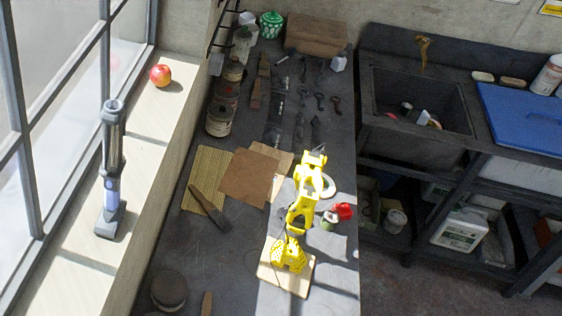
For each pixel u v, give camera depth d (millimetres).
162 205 1474
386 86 2355
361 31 2412
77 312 922
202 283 1393
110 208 1039
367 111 2051
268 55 2321
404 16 2299
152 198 1237
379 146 2116
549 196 1990
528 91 2203
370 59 2360
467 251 2312
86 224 1077
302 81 2158
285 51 2353
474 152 2107
